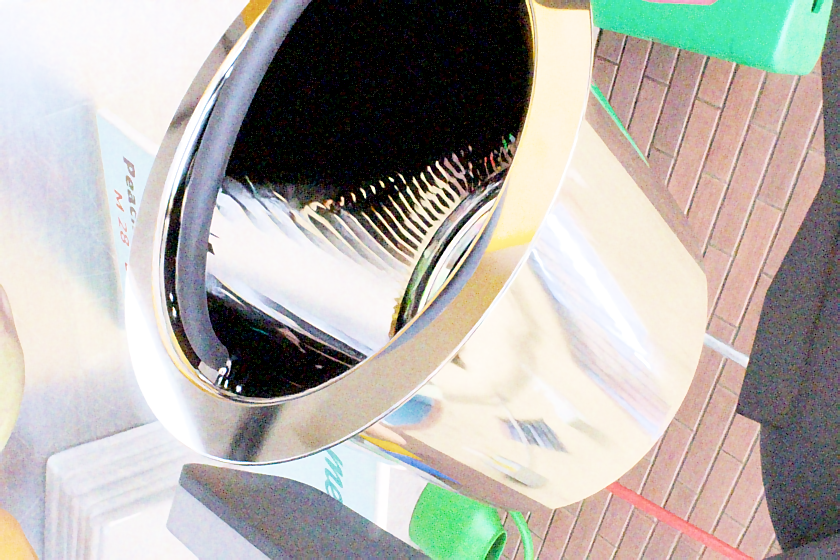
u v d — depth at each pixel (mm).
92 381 331
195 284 93
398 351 89
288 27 87
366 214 169
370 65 150
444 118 163
